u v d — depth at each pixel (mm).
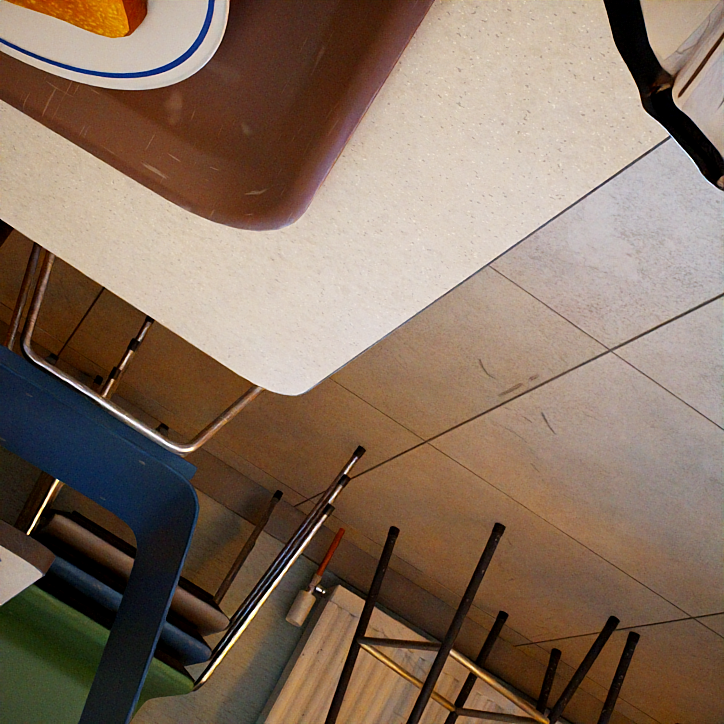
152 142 590
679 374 2030
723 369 1964
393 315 641
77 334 3036
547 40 438
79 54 533
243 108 546
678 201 1697
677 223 1734
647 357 2032
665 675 3130
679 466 2268
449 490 2803
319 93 499
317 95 502
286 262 646
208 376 2888
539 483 2575
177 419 3198
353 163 549
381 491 2983
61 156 661
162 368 2971
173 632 2654
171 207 653
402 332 2324
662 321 1935
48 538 2740
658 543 2555
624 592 2830
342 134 499
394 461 2809
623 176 1706
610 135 463
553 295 2010
